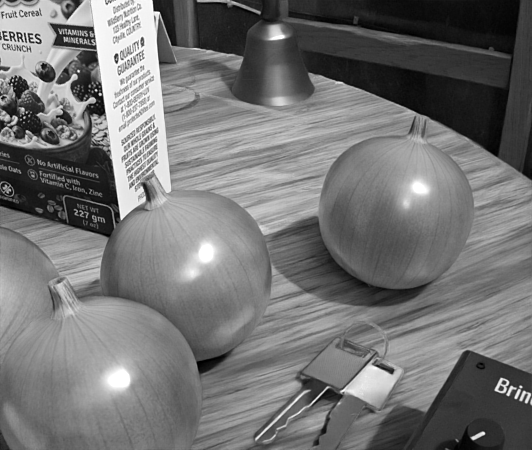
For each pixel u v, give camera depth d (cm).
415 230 31.1
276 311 35.4
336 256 34.6
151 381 23.4
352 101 56.1
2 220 46.1
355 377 29.4
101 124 39.0
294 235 41.0
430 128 50.6
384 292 35.6
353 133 51.2
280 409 29.3
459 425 22.3
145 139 42.7
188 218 29.9
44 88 40.1
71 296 25.2
